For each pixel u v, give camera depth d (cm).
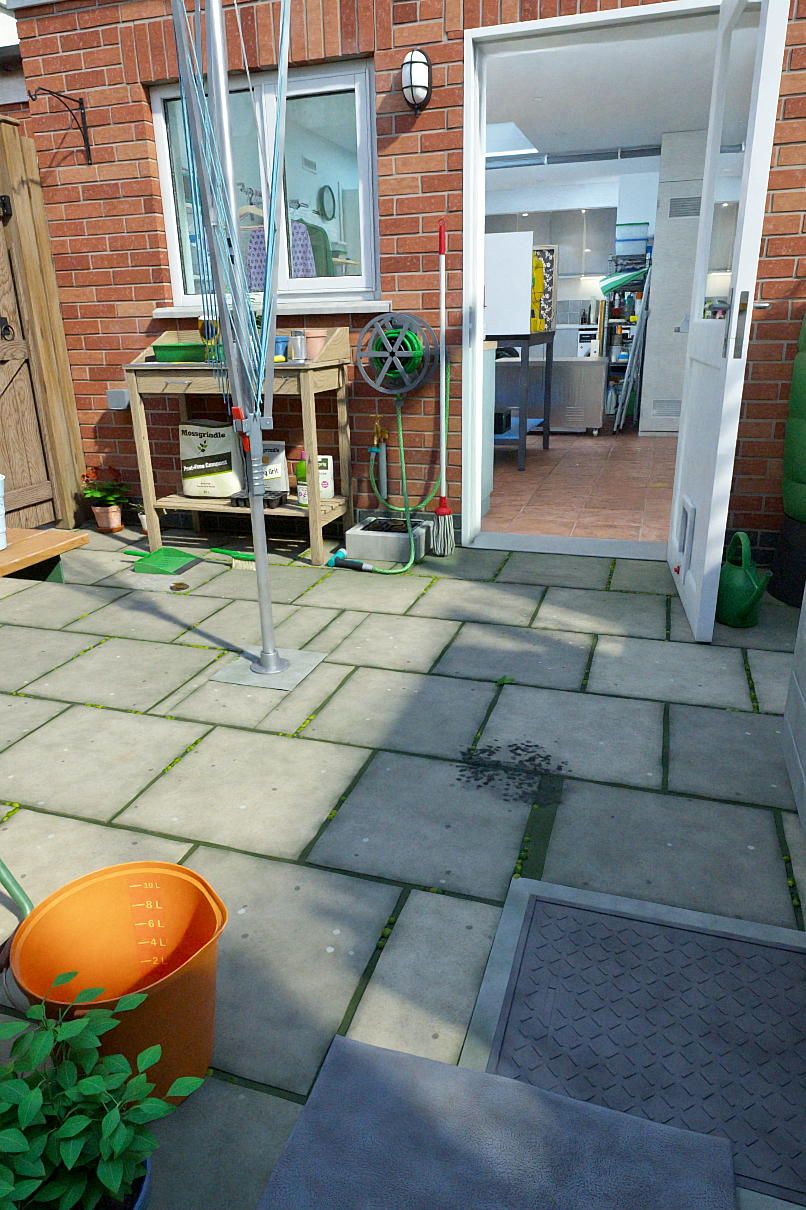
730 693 222.2
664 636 262.6
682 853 156.7
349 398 364.7
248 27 325.0
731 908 142.0
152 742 203.3
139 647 263.3
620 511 430.3
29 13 351.8
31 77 361.6
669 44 412.4
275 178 199.7
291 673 241.3
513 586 314.7
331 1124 104.2
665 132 612.1
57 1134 76.7
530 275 503.8
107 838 165.5
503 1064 113.3
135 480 416.4
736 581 264.7
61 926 113.5
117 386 401.1
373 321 330.3
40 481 405.9
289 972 130.2
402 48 310.2
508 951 133.6
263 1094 109.7
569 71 454.0
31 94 363.9
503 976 128.5
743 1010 121.2
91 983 118.5
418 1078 110.2
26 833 167.6
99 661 253.1
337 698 224.7
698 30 298.8
